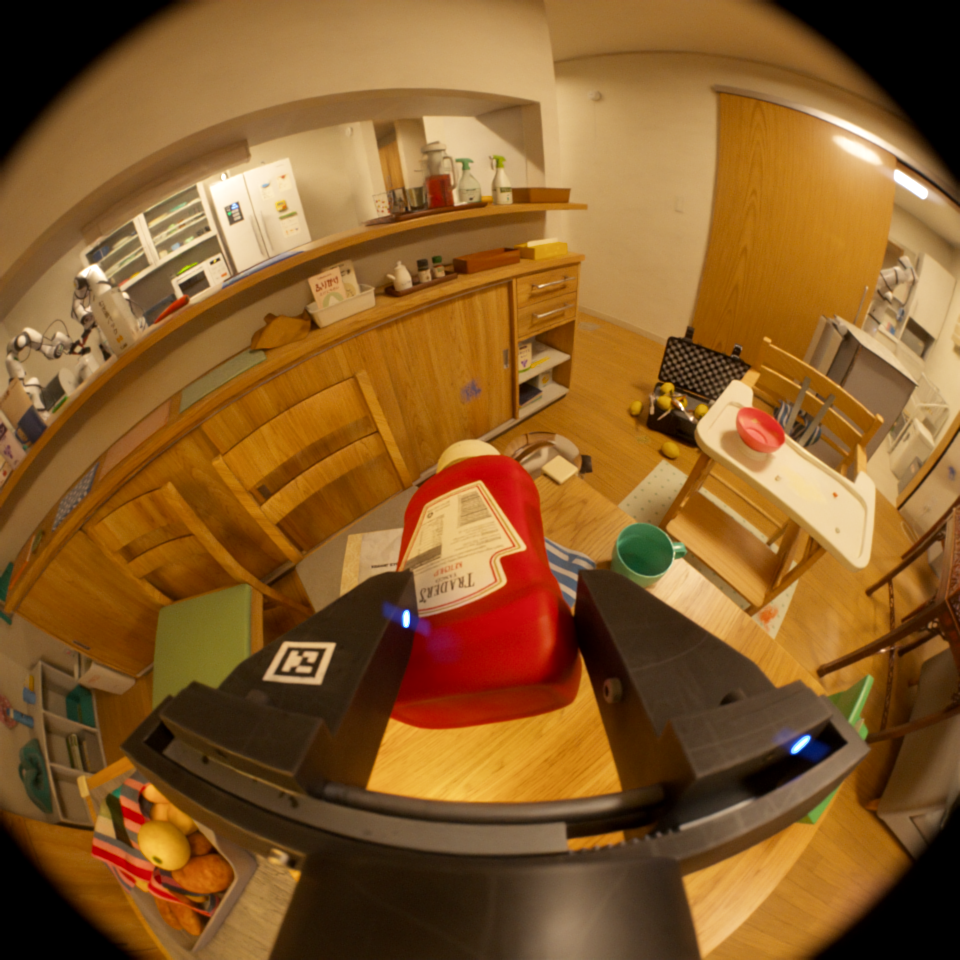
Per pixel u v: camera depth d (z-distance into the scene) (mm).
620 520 510
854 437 559
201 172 538
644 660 64
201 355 798
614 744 61
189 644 666
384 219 796
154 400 751
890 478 1160
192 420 681
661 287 1958
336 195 2280
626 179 1539
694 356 1454
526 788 289
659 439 1583
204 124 311
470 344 1207
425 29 346
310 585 781
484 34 419
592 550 483
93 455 647
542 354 1652
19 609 349
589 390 1894
